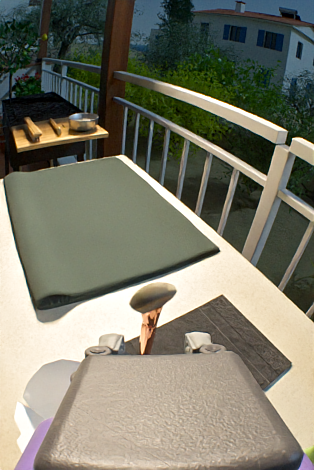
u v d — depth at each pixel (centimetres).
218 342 41.3
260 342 41.4
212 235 63.7
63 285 45.4
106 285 48.0
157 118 100.9
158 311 26.4
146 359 5.0
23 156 102.8
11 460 21.6
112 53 113.0
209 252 58.0
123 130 128.0
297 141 55.2
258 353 39.7
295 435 27.7
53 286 43.8
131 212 66.5
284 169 61.2
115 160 88.2
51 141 81.0
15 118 101.2
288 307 48.2
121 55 115.8
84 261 52.2
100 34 601.5
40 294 42.6
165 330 42.5
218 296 49.0
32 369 34.0
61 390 25.6
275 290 51.6
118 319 43.7
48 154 108.5
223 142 322.1
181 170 97.9
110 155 146.3
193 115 256.3
